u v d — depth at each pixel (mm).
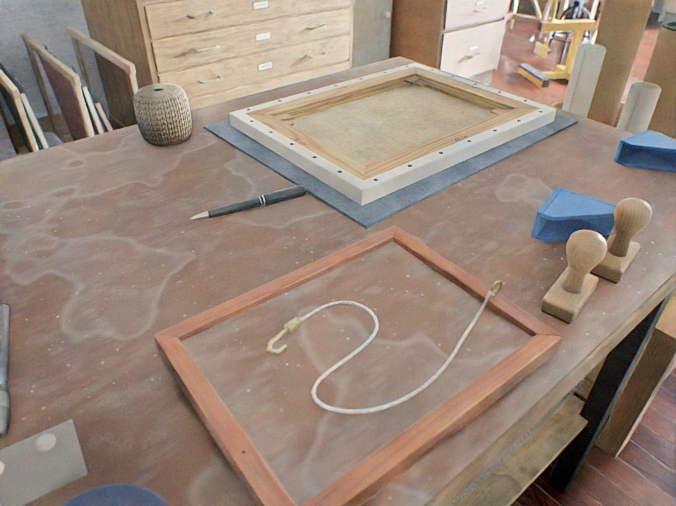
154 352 419
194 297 473
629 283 491
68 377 397
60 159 699
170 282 490
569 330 440
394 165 635
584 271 435
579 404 992
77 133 2220
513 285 488
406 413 356
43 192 627
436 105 841
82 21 2335
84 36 2101
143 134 724
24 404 376
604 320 450
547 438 932
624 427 1109
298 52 2285
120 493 309
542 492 1101
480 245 540
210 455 345
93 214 586
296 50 2273
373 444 336
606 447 1169
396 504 318
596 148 731
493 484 862
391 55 3074
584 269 433
